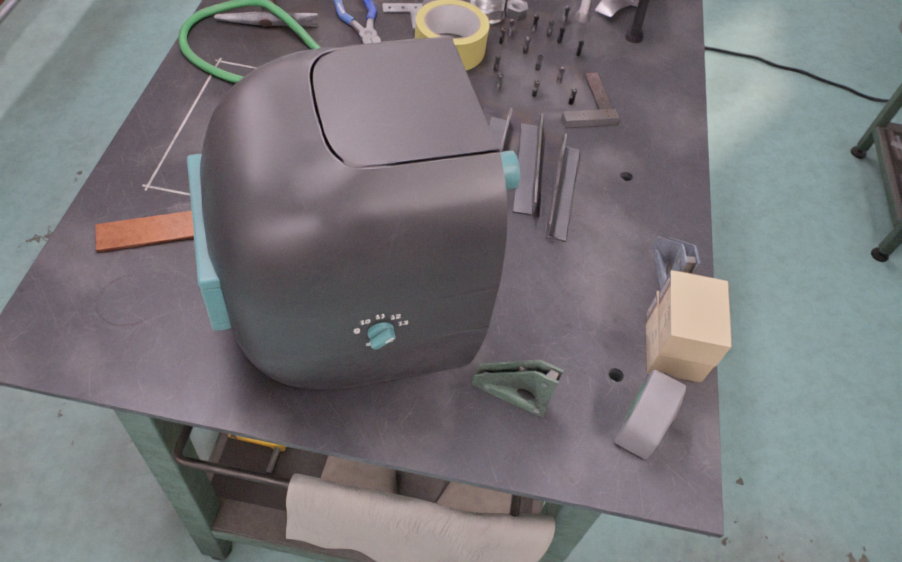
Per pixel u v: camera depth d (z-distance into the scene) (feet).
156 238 2.808
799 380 6.008
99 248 2.760
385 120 1.890
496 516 2.829
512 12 3.782
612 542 5.131
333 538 3.123
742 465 5.539
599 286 2.870
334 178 1.783
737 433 5.689
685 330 2.441
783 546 5.210
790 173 7.393
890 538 5.305
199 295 2.702
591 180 3.195
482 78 3.526
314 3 3.758
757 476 5.498
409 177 1.806
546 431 2.500
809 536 5.266
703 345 2.439
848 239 6.942
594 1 3.962
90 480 5.092
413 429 2.467
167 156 3.080
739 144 7.580
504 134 3.196
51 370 2.486
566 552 3.449
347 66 1.999
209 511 4.197
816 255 6.796
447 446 2.441
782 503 5.392
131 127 3.160
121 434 5.297
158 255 2.789
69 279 2.697
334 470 4.439
